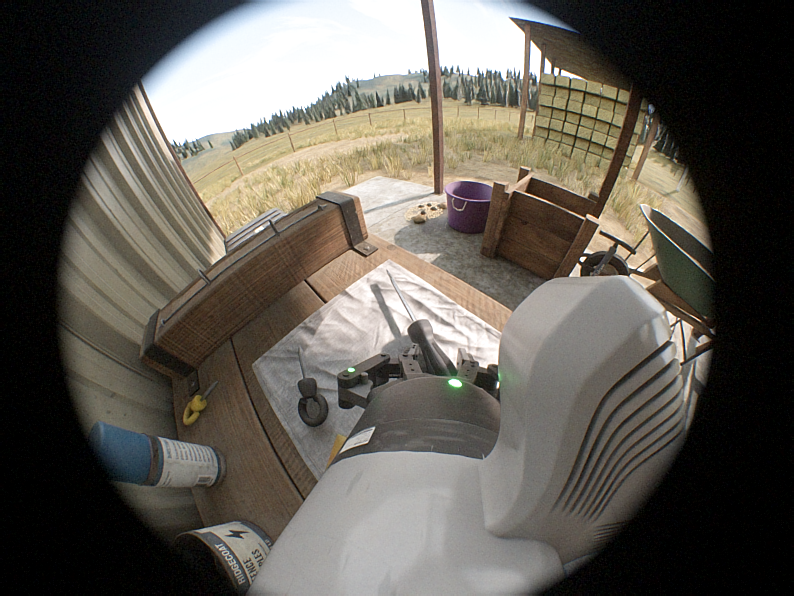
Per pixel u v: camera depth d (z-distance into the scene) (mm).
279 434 180
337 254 351
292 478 150
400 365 150
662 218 552
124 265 252
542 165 2918
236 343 268
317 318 275
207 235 1198
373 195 2573
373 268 324
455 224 1738
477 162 3251
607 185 876
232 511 118
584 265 1032
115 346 156
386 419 57
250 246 271
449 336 229
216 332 251
